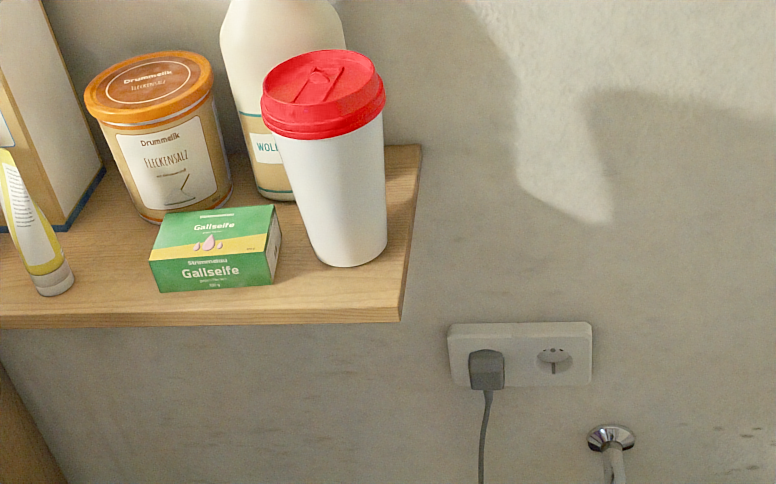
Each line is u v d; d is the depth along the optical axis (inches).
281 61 27.51
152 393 43.33
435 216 34.81
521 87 30.95
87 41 31.73
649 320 36.90
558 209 33.96
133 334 40.89
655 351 37.94
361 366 40.52
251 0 26.65
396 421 42.60
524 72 30.59
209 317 27.26
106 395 43.81
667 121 31.14
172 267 27.30
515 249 35.38
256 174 30.56
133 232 30.74
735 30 28.84
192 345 40.90
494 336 37.46
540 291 36.58
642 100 30.75
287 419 43.41
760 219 33.22
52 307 28.13
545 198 33.71
